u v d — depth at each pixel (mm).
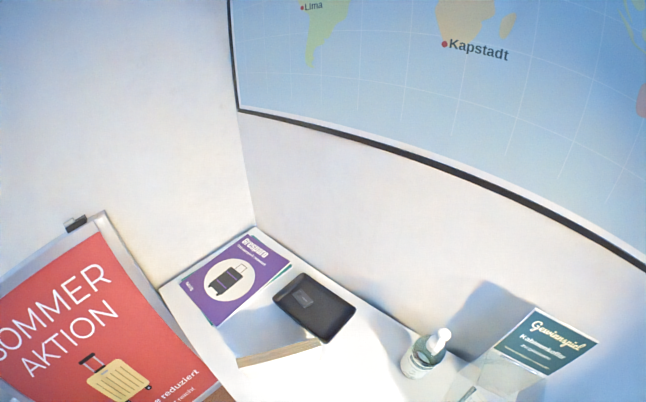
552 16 145
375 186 471
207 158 661
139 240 573
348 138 447
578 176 210
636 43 80
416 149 371
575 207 226
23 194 275
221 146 682
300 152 569
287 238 820
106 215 446
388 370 485
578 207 223
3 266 248
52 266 343
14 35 137
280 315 608
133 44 361
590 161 190
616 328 204
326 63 396
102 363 458
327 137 492
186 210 671
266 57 480
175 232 666
